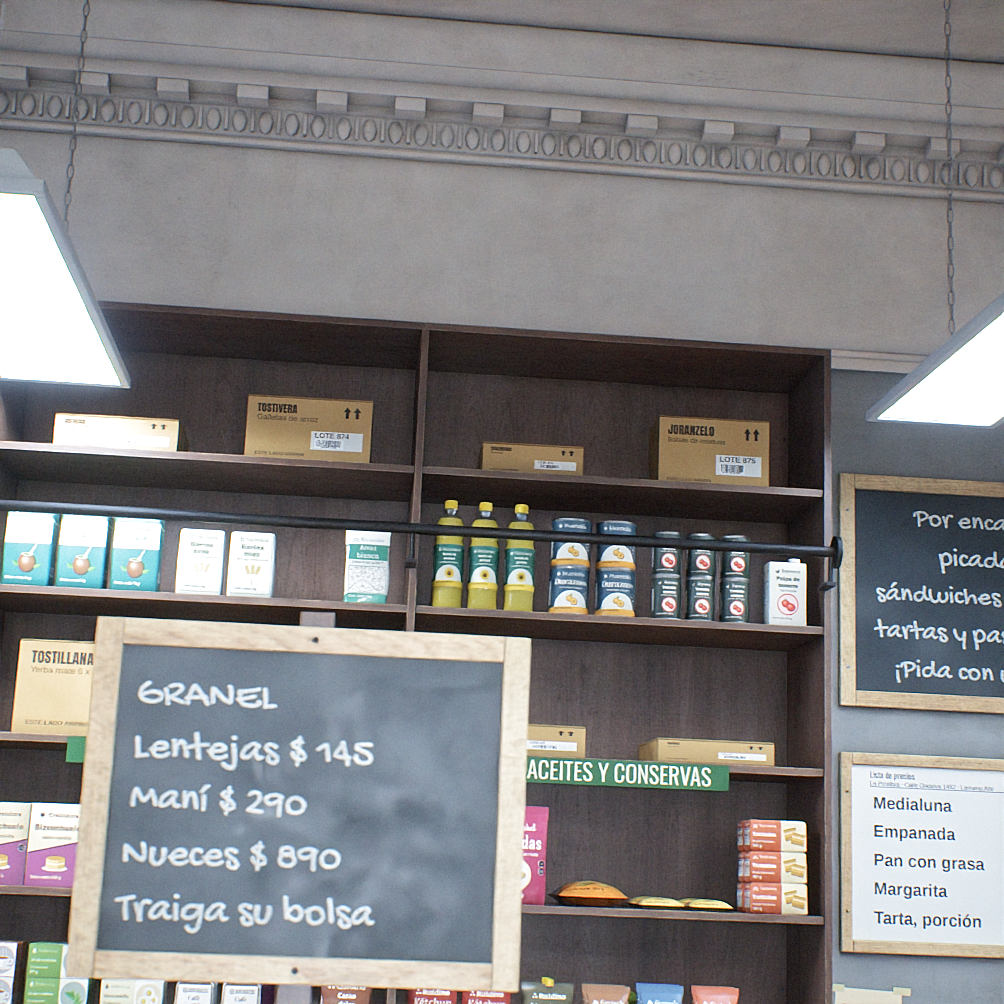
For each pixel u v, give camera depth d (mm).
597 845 4335
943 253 4780
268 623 4343
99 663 1962
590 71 4611
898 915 4373
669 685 4438
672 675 4444
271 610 4118
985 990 4364
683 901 4181
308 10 4571
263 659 1987
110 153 4614
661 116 4660
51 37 4492
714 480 4296
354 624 4300
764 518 4496
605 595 4143
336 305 4584
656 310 4666
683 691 4438
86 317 3586
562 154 4699
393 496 4409
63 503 3957
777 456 4596
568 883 4093
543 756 4023
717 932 4318
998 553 4602
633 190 4733
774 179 4751
